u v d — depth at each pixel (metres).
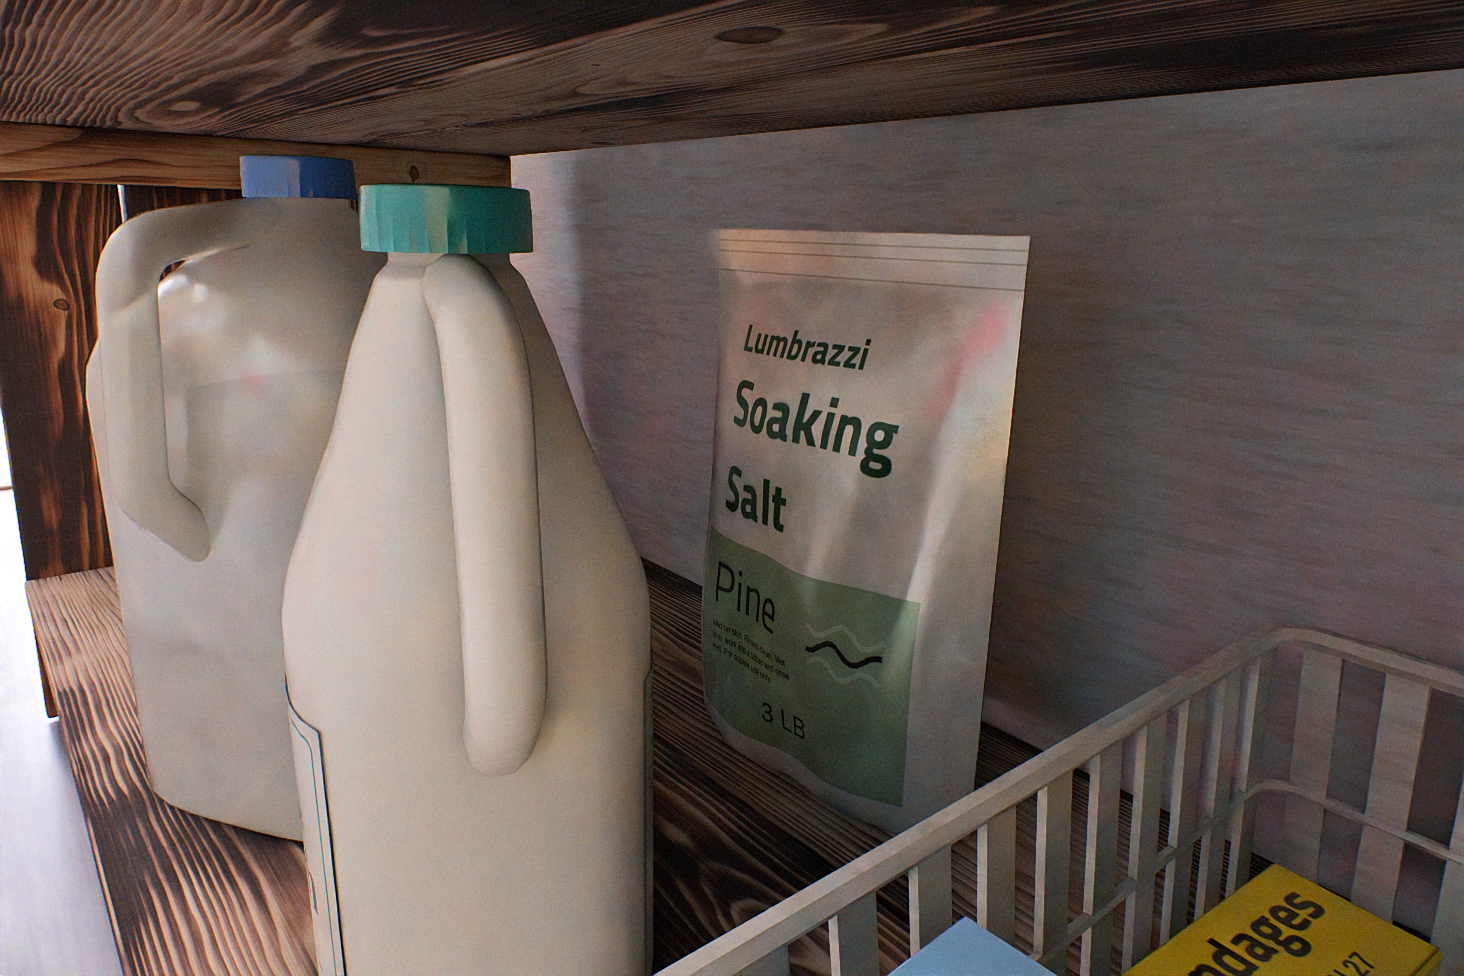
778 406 0.415
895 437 0.373
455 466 0.204
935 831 0.215
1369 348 0.380
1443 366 0.362
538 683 0.215
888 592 0.384
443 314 0.209
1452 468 0.364
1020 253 0.341
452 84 0.393
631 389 0.803
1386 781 0.316
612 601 0.254
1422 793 0.390
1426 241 0.360
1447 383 0.362
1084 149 0.459
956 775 0.395
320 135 0.649
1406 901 0.400
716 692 0.475
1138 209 0.443
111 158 0.630
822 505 0.397
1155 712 0.276
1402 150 0.361
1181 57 0.300
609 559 0.257
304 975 0.325
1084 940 0.274
